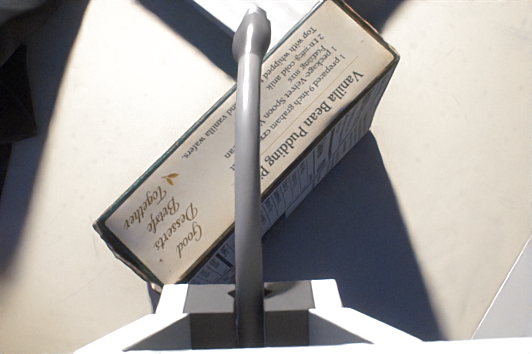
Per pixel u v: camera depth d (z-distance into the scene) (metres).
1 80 0.341
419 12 0.344
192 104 0.339
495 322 0.312
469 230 0.322
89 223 0.329
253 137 0.152
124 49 0.346
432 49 0.340
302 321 0.140
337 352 0.103
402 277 0.319
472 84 0.336
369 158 0.330
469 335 0.313
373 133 0.333
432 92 0.336
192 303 0.144
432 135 0.331
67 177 0.334
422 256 0.321
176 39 0.346
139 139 0.336
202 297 0.146
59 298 0.323
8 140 0.333
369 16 0.344
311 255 0.323
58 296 0.323
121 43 0.346
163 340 0.132
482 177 0.327
